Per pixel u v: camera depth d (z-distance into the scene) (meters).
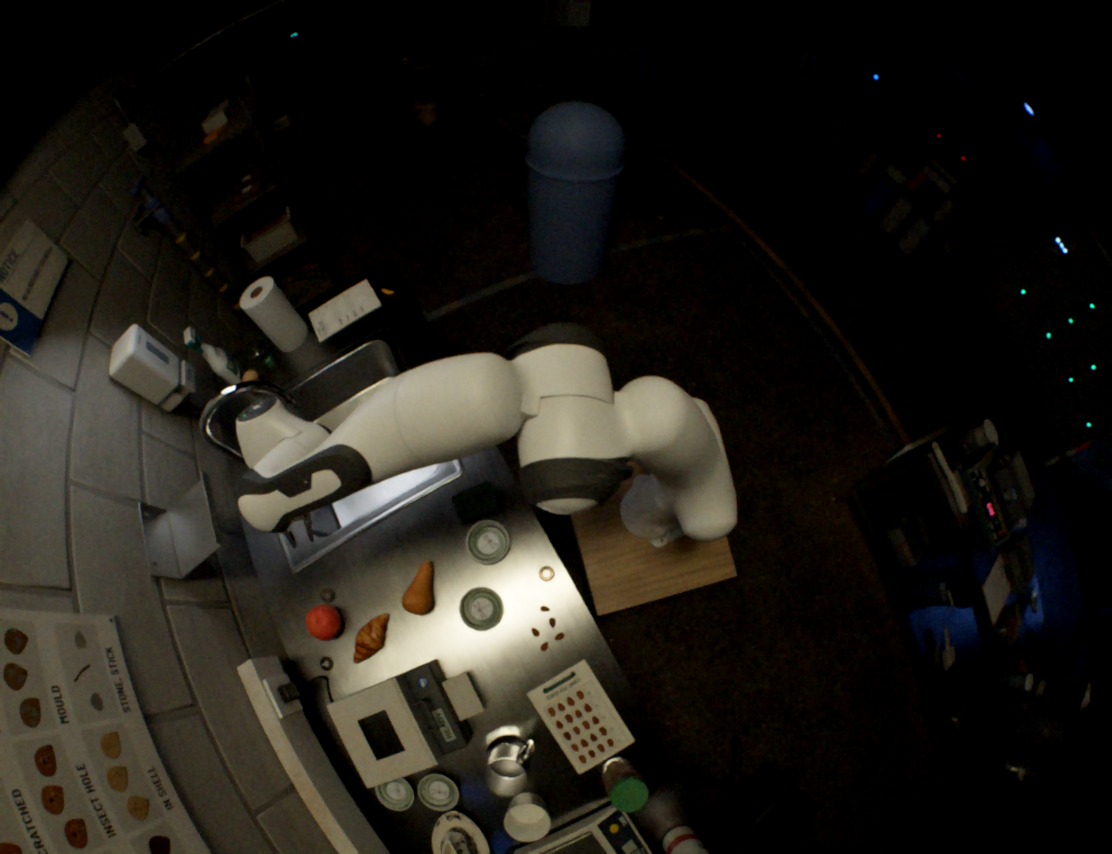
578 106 1.008
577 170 1.248
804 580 1.856
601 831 0.772
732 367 2.004
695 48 3.350
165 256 0.668
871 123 1.972
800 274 2.174
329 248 2.044
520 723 0.848
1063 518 2.136
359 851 0.601
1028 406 2.291
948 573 1.532
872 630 1.837
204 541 0.578
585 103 1.015
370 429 0.379
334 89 2.633
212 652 0.587
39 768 0.127
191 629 0.554
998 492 1.017
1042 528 2.068
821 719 1.760
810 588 1.852
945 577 1.546
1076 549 2.110
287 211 1.272
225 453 0.682
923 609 1.663
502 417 0.362
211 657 0.578
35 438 0.236
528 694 0.850
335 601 0.865
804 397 2.007
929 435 1.595
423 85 1.537
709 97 2.710
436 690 0.769
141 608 0.441
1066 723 0.691
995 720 1.786
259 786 0.523
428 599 0.827
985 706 1.600
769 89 2.071
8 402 0.160
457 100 2.443
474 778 0.825
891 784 1.711
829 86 1.878
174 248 0.723
